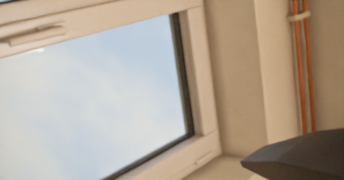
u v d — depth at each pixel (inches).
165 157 51.41
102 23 43.55
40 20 38.78
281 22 55.27
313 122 60.59
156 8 48.57
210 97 56.15
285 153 4.24
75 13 41.28
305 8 57.01
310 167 3.73
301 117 58.80
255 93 54.31
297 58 56.85
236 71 55.19
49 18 39.39
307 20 57.40
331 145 4.07
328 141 4.19
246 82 54.70
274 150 4.54
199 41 53.98
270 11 53.33
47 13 40.22
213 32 55.78
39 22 38.72
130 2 45.90
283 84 56.52
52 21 39.62
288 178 4.01
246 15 52.19
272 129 55.31
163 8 49.32
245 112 55.99
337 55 59.18
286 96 57.24
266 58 53.32
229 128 58.27
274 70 54.78
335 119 61.79
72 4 42.03
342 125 61.37
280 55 55.57
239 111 56.53
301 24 58.90
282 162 4.04
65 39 40.70
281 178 4.12
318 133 4.51
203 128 55.67
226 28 54.41
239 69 54.83
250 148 57.00
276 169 4.14
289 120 58.18
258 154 4.67
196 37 53.55
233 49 54.60
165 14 49.67
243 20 52.62
